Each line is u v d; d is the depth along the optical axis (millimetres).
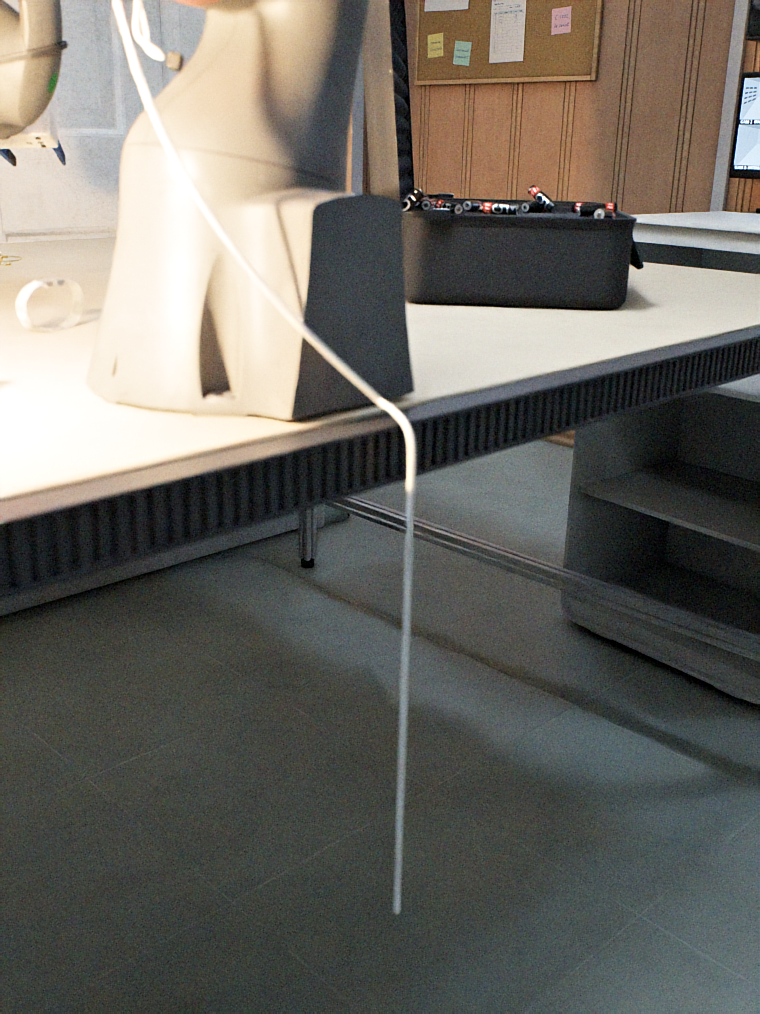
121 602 2374
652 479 2288
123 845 1562
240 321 738
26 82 1029
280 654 2151
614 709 1971
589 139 3371
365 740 1850
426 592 2463
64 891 1464
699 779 1758
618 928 1419
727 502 2150
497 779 1745
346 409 770
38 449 655
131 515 604
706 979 1335
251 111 725
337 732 1873
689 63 3074
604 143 3334
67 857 1533
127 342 761
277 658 2134
